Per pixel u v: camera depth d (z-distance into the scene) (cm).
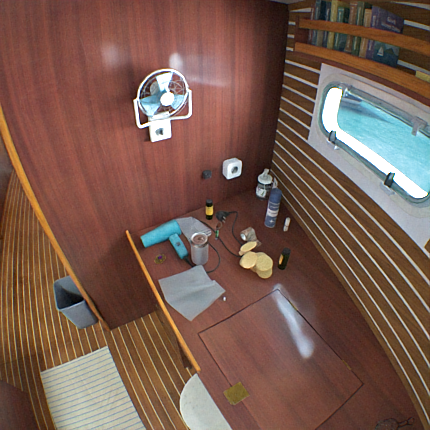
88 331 144.8
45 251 196.1
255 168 131.0
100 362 129.1
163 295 88.1
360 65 48.4
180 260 100.8
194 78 86.6
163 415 108.4
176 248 101.3
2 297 156.0
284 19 88.0
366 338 71.6
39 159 73.6
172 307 84.4
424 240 52.6
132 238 109.9
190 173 111.2
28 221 225.4
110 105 77.1
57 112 69.0
